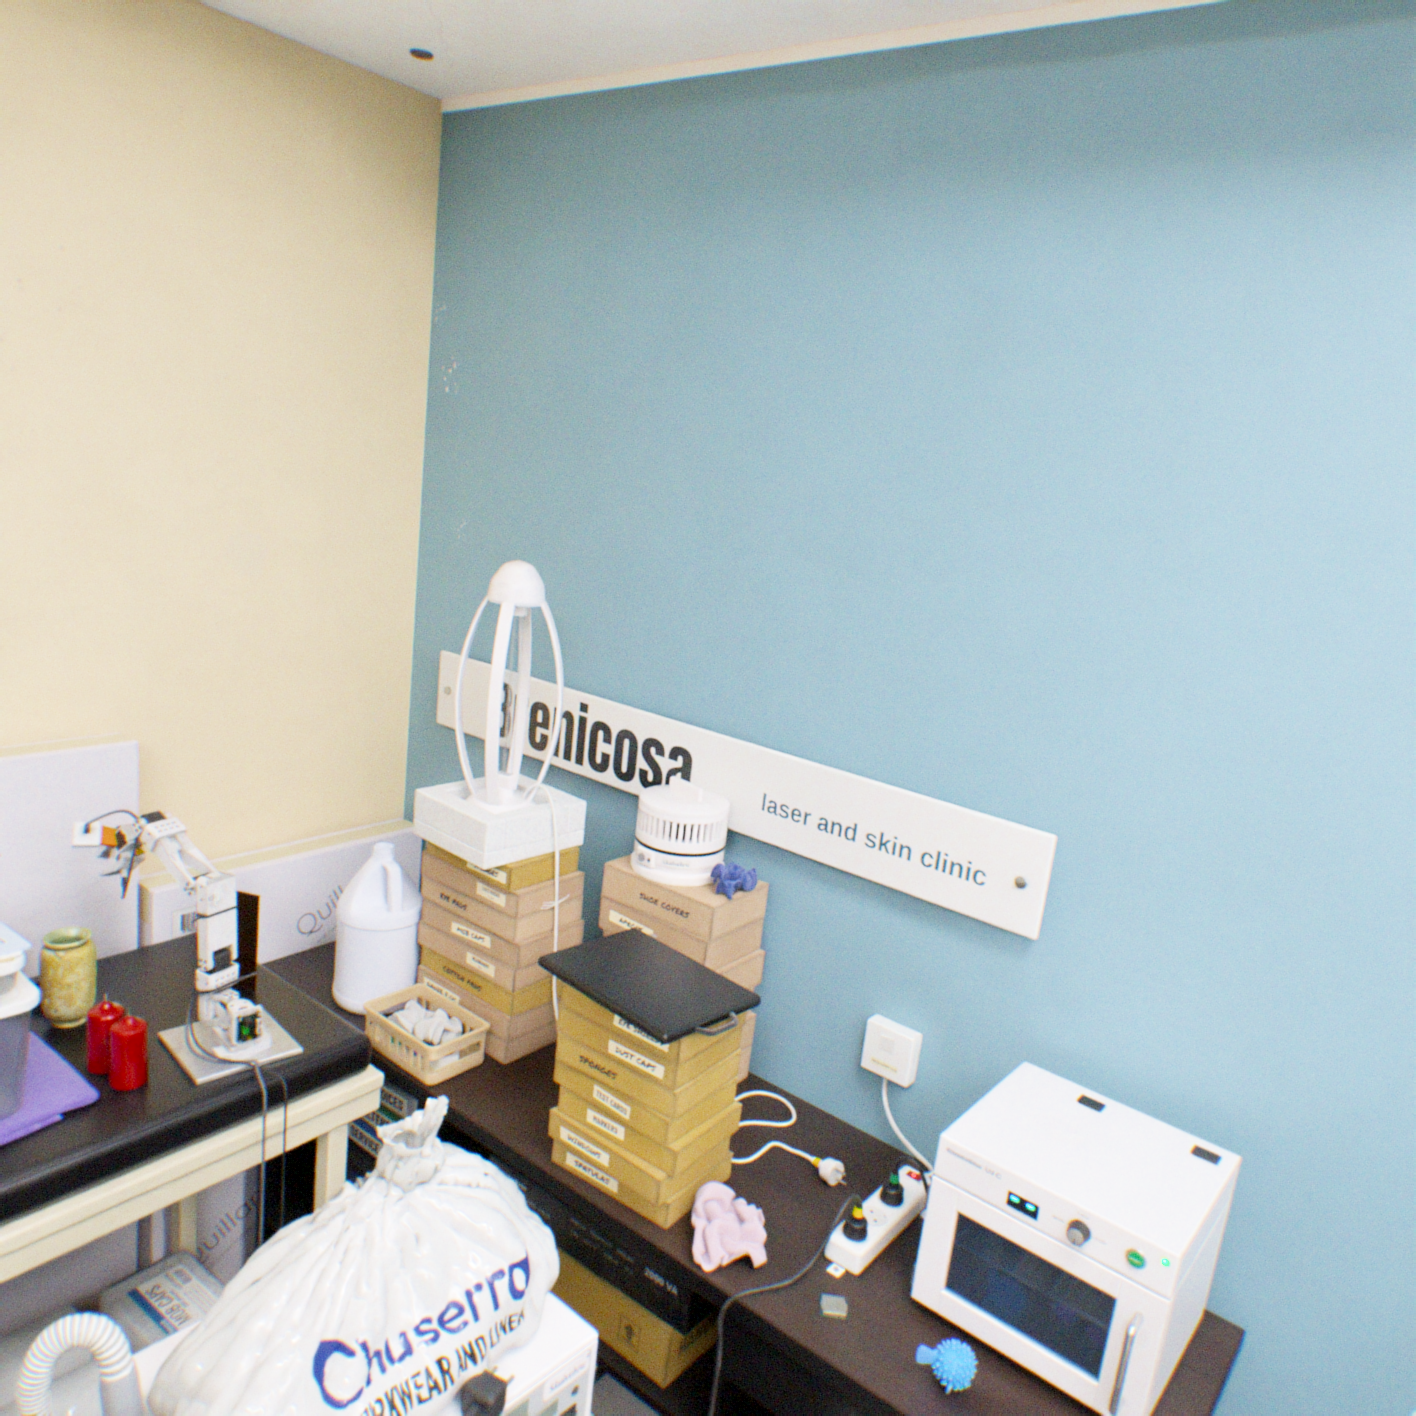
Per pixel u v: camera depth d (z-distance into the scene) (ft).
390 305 7.305
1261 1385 4.895
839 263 5.608
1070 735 5.123
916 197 5.317
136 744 6.310
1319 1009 4.593
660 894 5.972
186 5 5.940
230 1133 5.224
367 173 6.971
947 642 5.456
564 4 5.434
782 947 6.277
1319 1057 4.612
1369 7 4.134
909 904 5.741
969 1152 4.502
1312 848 4.547
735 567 6.205
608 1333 5.489
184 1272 6.413
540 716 7.169
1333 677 4.436
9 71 5.387
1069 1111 4.861
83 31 5.593
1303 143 4.310
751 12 5.270
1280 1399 4.851
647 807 5.995
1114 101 4.721
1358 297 4.251
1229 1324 4.882
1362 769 4.406
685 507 6.381
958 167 5.173
